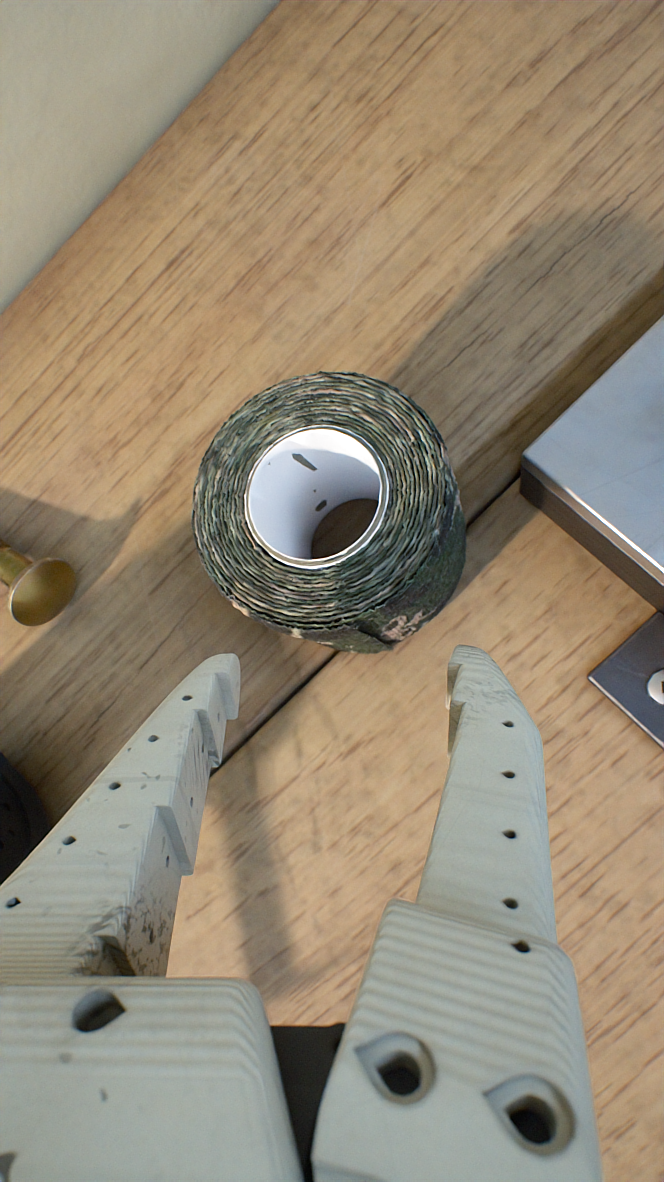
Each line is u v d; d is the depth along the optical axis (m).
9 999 0.061
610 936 0.163
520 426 0.187
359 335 0.204
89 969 0.073
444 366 0.195
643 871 0.163
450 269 0.199
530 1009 0.057
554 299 0.189
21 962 0.073
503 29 0.205
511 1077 0.052
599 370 0.183
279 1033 0.063
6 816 0.191
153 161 0.235
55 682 0.216
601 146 0.192
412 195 0.206
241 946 0.188
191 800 0.105
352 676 0.190
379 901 0.179
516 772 0.093
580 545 0.178
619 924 0.163
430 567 0.142
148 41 0.215
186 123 0.234
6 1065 0.056
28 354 0.238
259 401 0.153
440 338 0.197
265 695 0.196
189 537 0.210
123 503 0.219
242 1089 0.053
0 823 0.187
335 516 0.198
